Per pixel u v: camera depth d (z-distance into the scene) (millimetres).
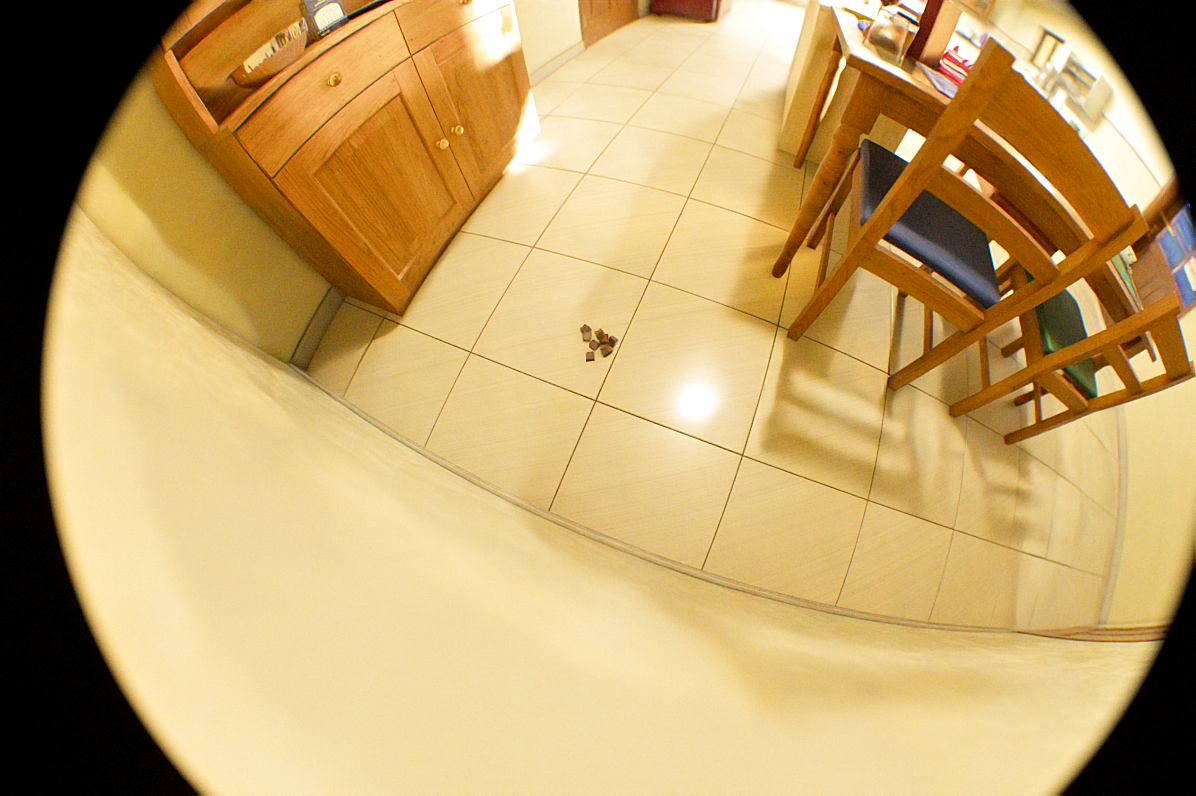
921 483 848
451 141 828
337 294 1032
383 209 731
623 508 861
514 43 782
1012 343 906
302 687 54
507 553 365
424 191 839
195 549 61
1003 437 876
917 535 802
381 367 989
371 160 613
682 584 590
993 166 371
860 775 83
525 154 1274
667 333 999
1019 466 835
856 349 980
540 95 1455
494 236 1127
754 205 1156
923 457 872
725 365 968
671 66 1557
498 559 328
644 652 231
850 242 645
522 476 887
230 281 575
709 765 101
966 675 226
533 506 805
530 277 1067
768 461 888
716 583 720
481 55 709
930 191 392
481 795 54
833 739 126
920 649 385
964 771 51
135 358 91
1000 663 252
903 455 877
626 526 847
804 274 1062
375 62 440
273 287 750
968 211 368
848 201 1184
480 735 84
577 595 321
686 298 1033
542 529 622
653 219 1131
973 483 834
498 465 896
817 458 886
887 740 115
